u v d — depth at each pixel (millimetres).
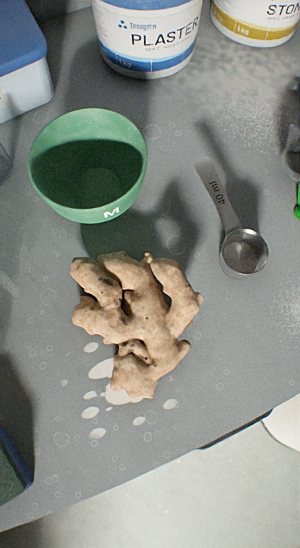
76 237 387
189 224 392
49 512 315
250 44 457
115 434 336
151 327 332
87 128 368
